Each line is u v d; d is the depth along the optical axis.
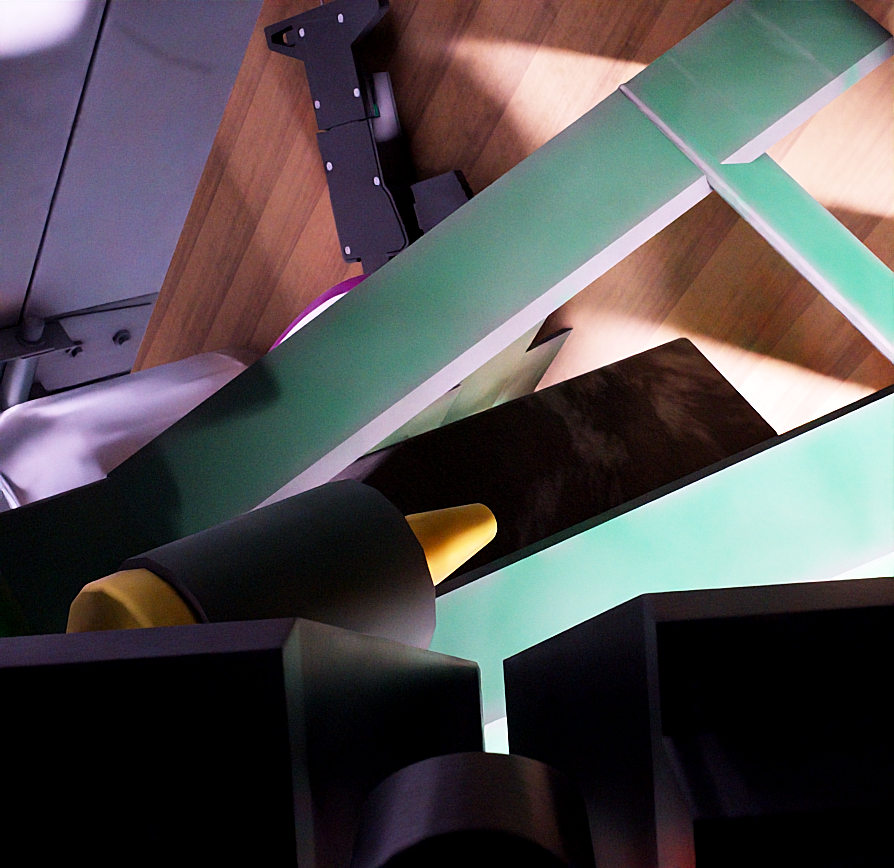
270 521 0.161
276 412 0.231
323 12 0.447
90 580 0.202
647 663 0.076
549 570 0.223
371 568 0.161
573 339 0.423
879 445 0.252
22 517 0.205
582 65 0.398
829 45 0.323
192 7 0.688
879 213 0.342
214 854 0.071
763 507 0.238
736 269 0.375
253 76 0.505
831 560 0.234
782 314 0.368
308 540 0.159
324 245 0.497
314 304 0.417
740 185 0.287
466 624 0.214
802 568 0.232
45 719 0.070
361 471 0.252
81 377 0.858
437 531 0.180
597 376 0.302
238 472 0.222
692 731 0.071
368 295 0.250
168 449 0.222
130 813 0.070
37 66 0.650
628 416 0.296
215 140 0.530
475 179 0.437
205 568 0.151
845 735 0.069
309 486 0.225
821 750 0.068
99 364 0.858
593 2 0.390
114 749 0.070
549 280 0.261
